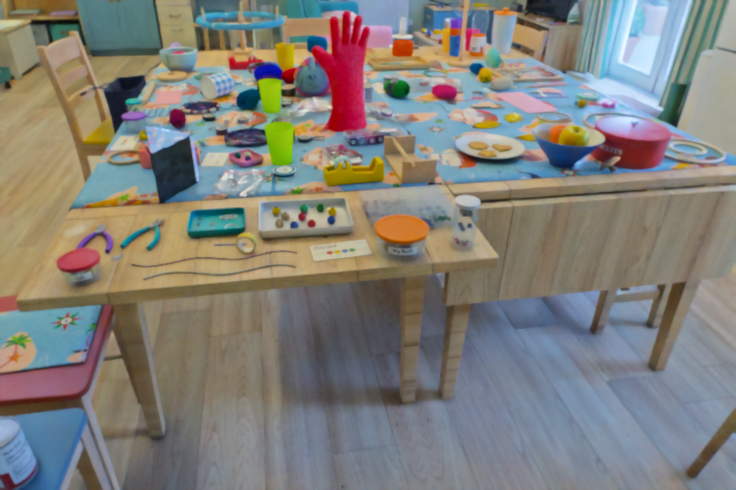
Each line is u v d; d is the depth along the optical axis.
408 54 2.657
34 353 1.241
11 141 3.686
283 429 1.628
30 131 3.864
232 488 1.457
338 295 2.217
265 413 1.680
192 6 5.931
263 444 1.581
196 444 1.577
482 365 1.877
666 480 1.497
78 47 2.564
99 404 1.701
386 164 1.480
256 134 1.635
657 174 1.452
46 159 3.420
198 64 2.483
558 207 1.374
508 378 1.825
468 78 2.323
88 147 2.470
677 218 1.466
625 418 1.684
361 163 1.484
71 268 0.946
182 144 1.276
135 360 1.433
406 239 1.030
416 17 6.822
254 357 1.895
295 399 1.731
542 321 2.091
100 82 5.048
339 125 1.695
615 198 1.393
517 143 1.587
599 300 1.978
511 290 1.490
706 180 1.457
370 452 1.561
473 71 2.365
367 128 1.737
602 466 1.533
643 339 2.008
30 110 4.285
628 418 1.684
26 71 5.367
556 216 1.388
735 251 1.571
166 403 1.709
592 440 1.610
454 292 1.456
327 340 1.977
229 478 1.483
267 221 1.184
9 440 0.910
